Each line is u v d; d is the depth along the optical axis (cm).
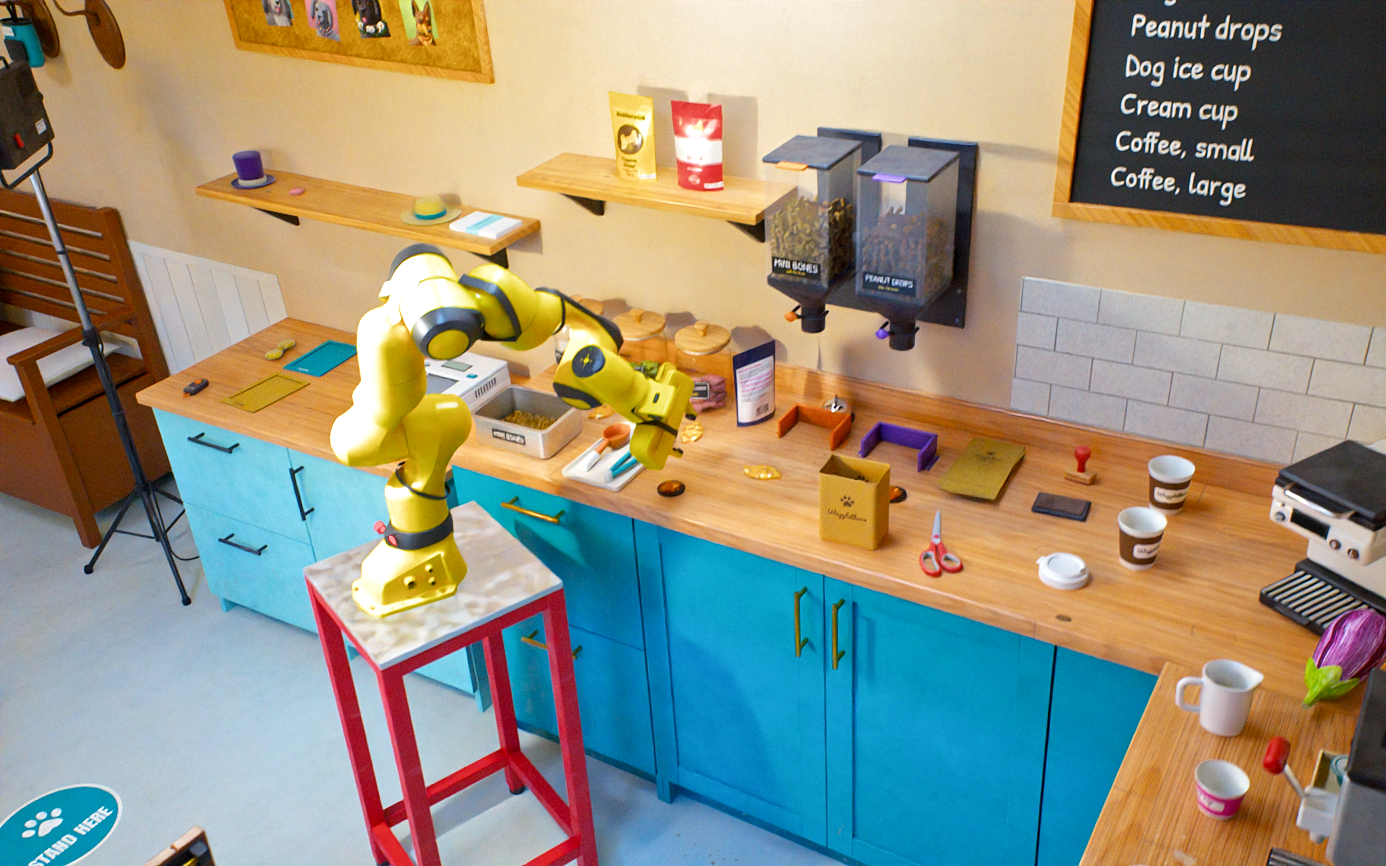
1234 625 223.1
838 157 247.4
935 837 270.5
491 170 322.1
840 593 251.2
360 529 334.6
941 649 245.4
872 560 244.4
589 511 278.8
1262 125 224.5
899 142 261.0
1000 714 245.4
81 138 403.1
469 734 342.1
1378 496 208.1
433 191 336.0
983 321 269.8
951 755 257.1
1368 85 214.4
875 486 239.4
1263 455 252.0
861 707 264.1
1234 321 242.8
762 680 276.1
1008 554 243.6
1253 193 230.2
